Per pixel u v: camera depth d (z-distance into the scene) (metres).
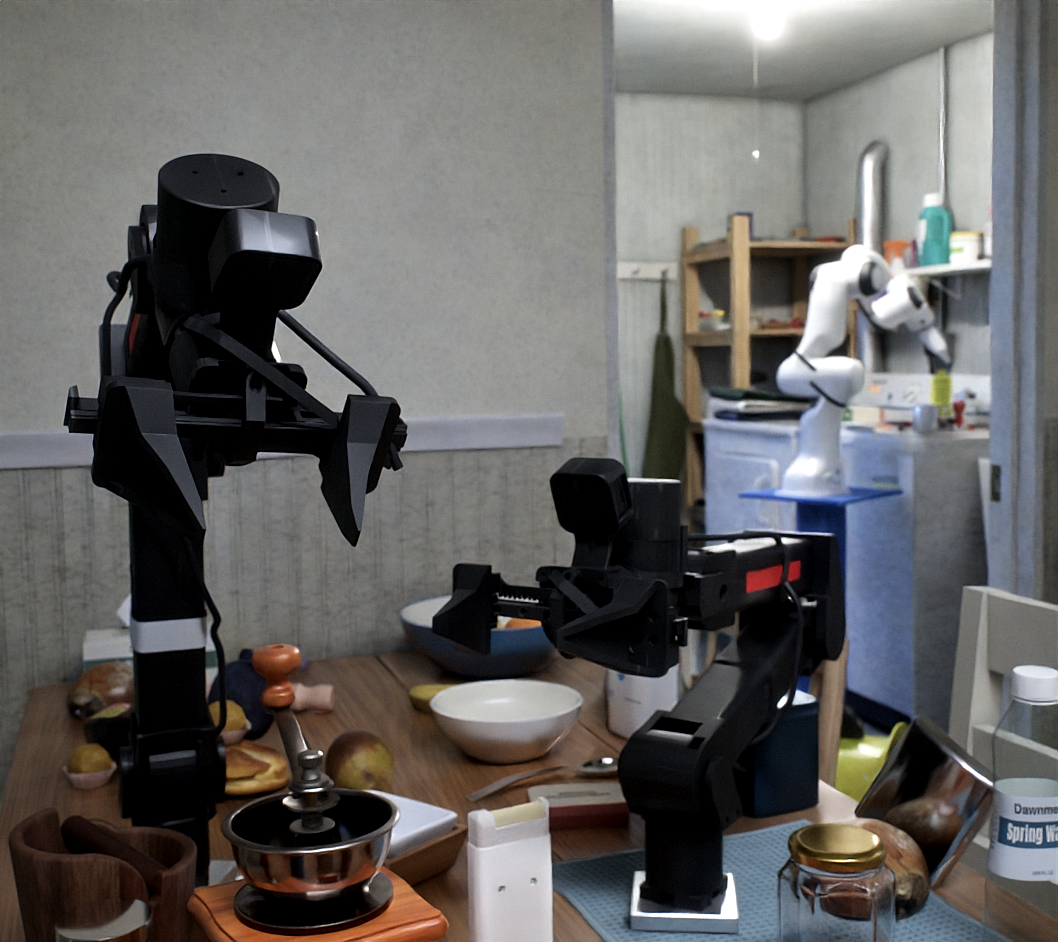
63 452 1.786
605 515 0.863
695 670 1.479
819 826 0.904
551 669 1.811
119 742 1.369
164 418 0.600
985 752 1.268
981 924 0.986
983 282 4.578
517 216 1.980
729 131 5.585
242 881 0.802
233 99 1.835
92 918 0.808
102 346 0.890
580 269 2.018
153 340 0.846
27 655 1.798
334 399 1.909
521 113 1.971
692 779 0.954
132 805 1.035
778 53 4.764
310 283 0.638
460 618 0.831
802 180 5.712
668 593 0.798
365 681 1.763
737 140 5.600
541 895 0.873
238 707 1.336
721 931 0.977
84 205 1.782
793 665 1.097
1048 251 2.294
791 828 1.190
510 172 1.971
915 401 4.710
